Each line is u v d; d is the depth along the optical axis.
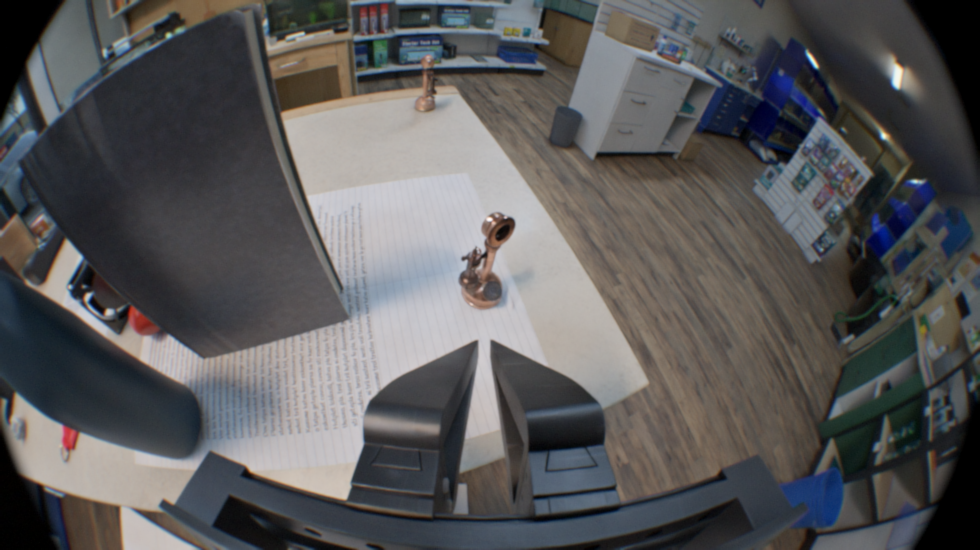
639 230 1.746
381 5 2.011
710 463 0.963
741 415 1.102
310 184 0.338
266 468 0.163
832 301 1.785
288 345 0.223
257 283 0.165
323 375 0.216
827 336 1.500
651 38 1.474
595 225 1.703
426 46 2.490
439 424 0.065
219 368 0.196
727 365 1.266
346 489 0.169
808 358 1.348
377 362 0.230
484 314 0.268
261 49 0.090
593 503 0.050
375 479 0.055
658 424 1.071
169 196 0.091
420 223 0.320
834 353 1.405
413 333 0.249
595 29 1.616
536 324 0.270
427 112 0.471
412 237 0.308
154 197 0.086
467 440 0.205
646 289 1.481
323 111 0.453
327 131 0.413
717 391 1.176
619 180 2.037
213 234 0.122
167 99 0.062
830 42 1.724
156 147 0.072
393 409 0.067
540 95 2.780
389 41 2.573
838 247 2.583
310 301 0.204
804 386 1.214
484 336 0.256
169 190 0.089
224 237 0.127
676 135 2.376
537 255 0.316
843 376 1.163
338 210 0.317
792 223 2.171
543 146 2.138
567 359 0.253
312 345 0.228
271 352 0.217
